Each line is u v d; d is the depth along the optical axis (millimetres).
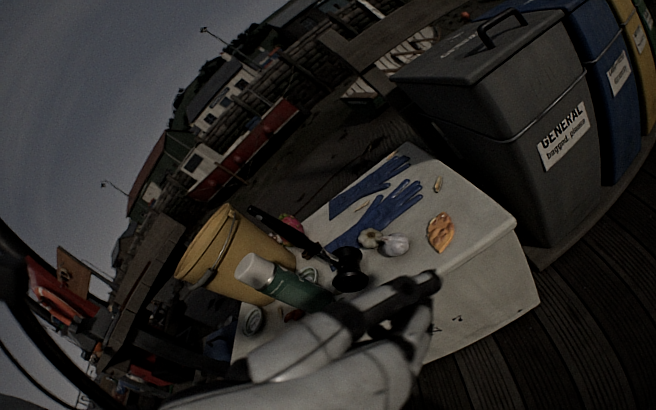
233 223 557
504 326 574
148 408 70
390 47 581
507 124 336
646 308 203
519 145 360
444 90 389
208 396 81
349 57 600
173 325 3643
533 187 423
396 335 135
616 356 212
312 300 444
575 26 188
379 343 122
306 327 125
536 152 369
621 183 421
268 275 407
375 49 586
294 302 434
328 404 87
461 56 344
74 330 388
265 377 96
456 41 427
